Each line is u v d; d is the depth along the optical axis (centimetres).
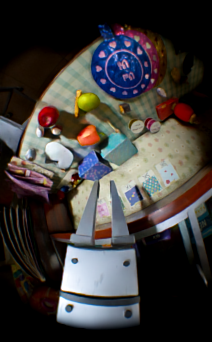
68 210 70.9
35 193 39.3
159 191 33.0
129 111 26.2
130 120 33.0
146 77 12.5
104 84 15.2
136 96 20.7
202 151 19.7
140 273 16.1
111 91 18.1
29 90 30.2
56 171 46.6
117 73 11.7
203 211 10.8
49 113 14.6
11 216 21.7
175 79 10.2
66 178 55.9
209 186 6.7
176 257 14.3
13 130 18.6
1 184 102.7
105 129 34.6
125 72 11.4
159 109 25.1
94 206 11.4
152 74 11.1
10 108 31.4
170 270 10.1
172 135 31.4
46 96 13.1
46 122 16.7
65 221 61.4
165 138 34.2
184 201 9.9
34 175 35.2
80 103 17.1
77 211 63.7
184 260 10.2
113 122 32.2
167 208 11.9
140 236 13.7
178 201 10.7
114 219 9.6
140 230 13.8
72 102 19.2
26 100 37.2
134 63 8.1
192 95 14.4
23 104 38.6
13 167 23.8
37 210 48.2
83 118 26.6
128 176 44.6
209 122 14.4
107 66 9.3
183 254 13.1
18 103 33.8
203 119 16.8
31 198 45.3
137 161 42.9
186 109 16.0
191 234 11.0
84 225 9.0
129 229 15.3
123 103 23.7
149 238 17.8
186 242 7.6
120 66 9.4
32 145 25.7
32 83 25.9
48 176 44.6
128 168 45.4
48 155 31.4
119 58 6.9
